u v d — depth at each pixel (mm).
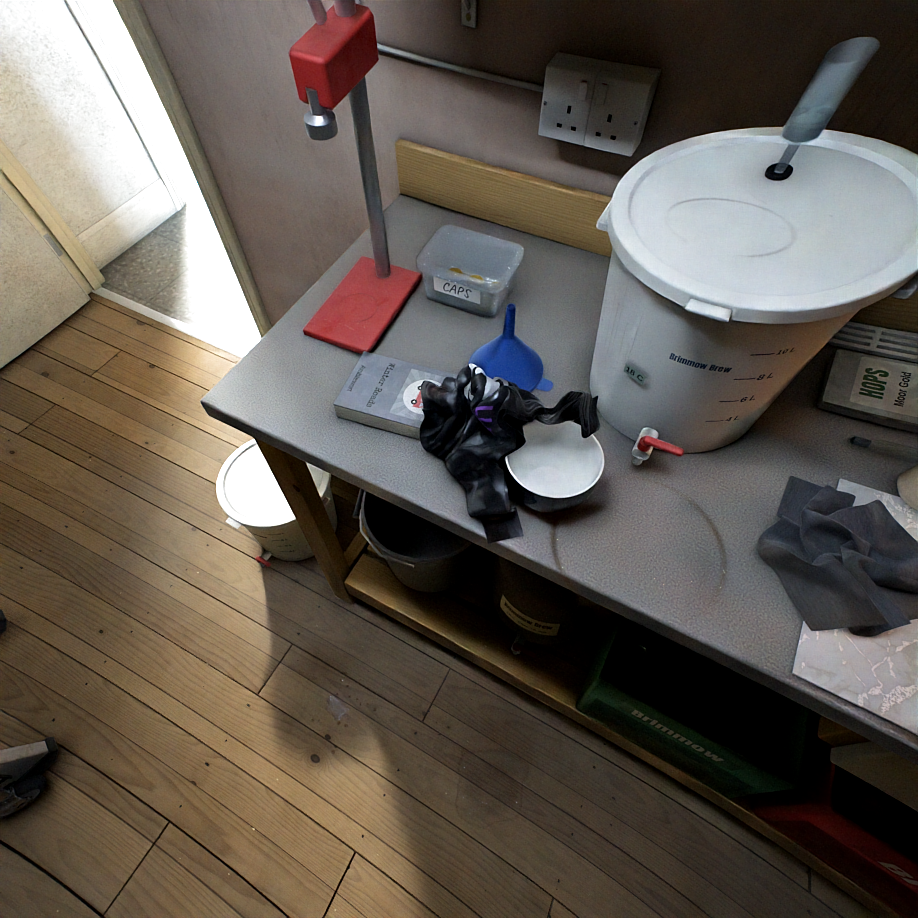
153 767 1429
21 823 1399
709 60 785
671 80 814
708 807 1347
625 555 722
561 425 752
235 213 1476
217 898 1298
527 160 985
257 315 1770
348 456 817
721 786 1168
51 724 1495
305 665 1536
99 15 3432
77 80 2173
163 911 1297
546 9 828
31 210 2088
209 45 1153
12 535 1778
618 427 814
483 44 893
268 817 1362
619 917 1257
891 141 775
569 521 750
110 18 3428
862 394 816
